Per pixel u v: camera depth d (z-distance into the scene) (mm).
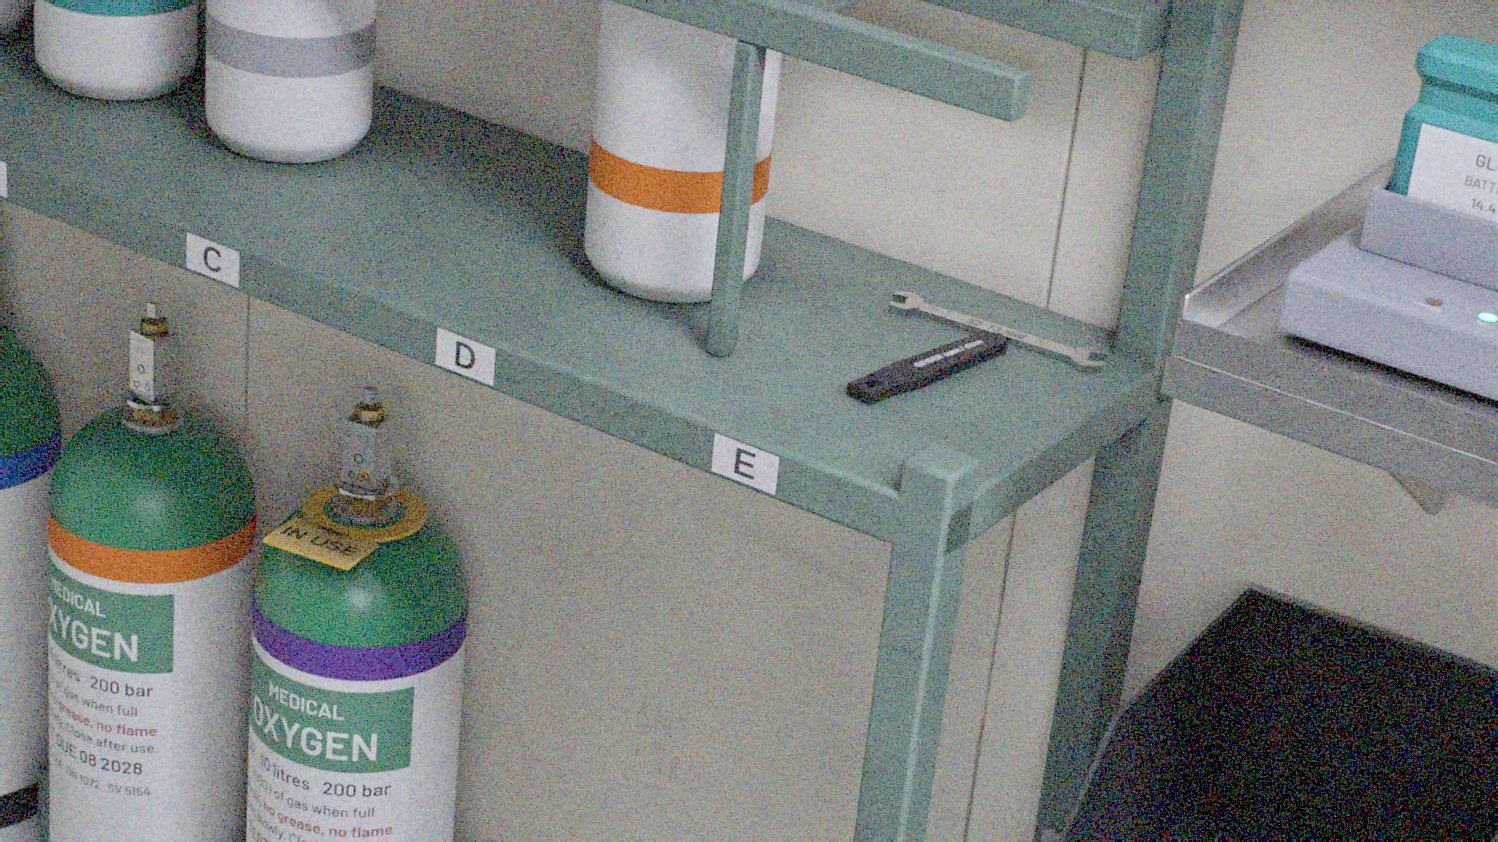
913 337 1703
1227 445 1724
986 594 1854
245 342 2148
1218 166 1670
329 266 1718
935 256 1794
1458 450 1346
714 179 1672
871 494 1536
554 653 2077
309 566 1927
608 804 2096
